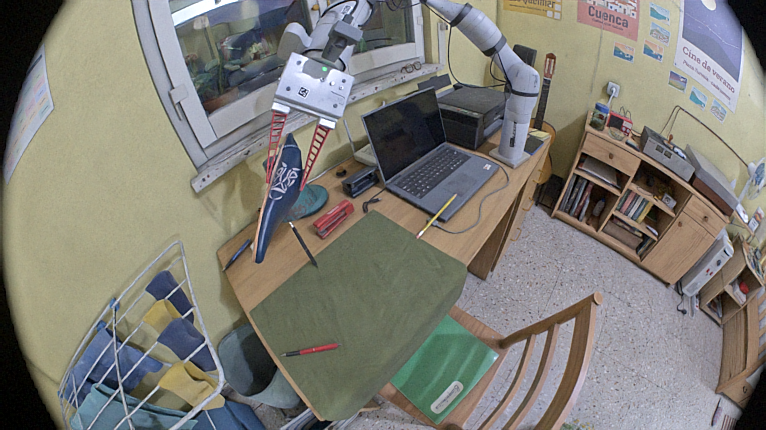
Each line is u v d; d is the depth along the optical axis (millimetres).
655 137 750
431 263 544
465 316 723
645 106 846
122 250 372
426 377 593
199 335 353
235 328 821
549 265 1277
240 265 587
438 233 604
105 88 198
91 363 187
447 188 696
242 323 844
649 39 561
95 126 213
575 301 1087
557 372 855
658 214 992
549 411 244
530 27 1114
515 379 427
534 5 980
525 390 836
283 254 603
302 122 656
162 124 375
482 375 565
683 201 688
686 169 594
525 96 599
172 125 422
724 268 510
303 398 355
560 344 948
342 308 486
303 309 489
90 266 277
